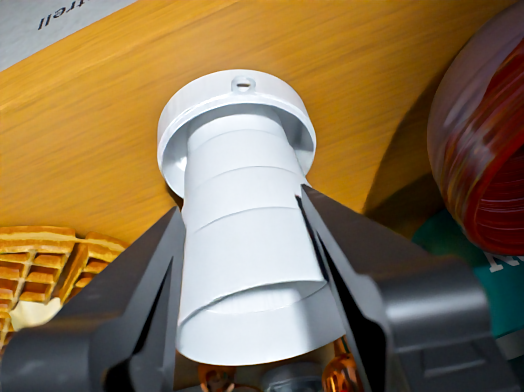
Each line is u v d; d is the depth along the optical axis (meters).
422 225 0.321
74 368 0.084
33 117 0.197
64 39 0.206
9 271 0.259
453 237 0.299
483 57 0.157
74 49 0.196
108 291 0.111
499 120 0.145
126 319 0.103
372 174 0.272
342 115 0.230
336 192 0.280
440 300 0.084
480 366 0.079
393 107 0.232
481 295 0.084
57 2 0.309
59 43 0.206
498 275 0.272
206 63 0.192
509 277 0.269
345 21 0.188
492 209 0.219
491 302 0.266
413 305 0.084
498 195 0.225
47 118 0.199
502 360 0.079
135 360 0.124
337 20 0.187
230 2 0.173
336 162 0.257
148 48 0.182
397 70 0.213
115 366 0.124
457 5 0.191
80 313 0.105
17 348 0.087
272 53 0.194
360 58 0.204
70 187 0.235
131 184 0.241
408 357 0.083
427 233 0.315
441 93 0.178
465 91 0.161
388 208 0.304
